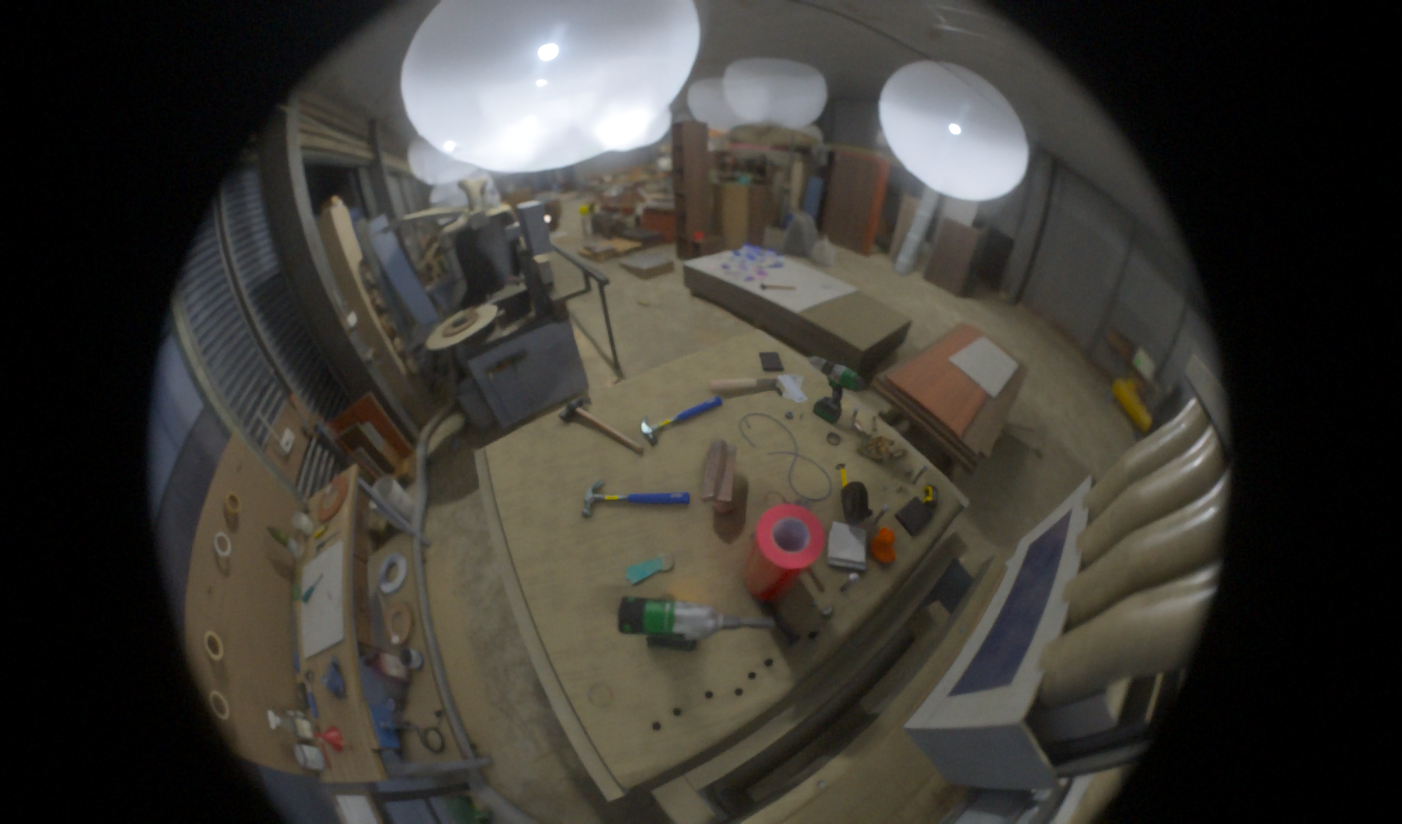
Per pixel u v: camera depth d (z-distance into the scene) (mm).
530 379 2324
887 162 3793
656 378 1395
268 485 759
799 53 2659
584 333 3419
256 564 517
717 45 2728
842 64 2699
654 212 5387
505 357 2085
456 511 2032
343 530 978
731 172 6393
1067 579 285
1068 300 3479
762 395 1307
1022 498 1877
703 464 1101
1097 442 2206
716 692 672
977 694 309
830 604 791
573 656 728
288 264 799
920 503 944
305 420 1218
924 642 1387
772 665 706
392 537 1869
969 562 897
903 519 914
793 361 1453
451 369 2512
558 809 927
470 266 2144
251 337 601
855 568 832
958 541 955
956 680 408
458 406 2781
